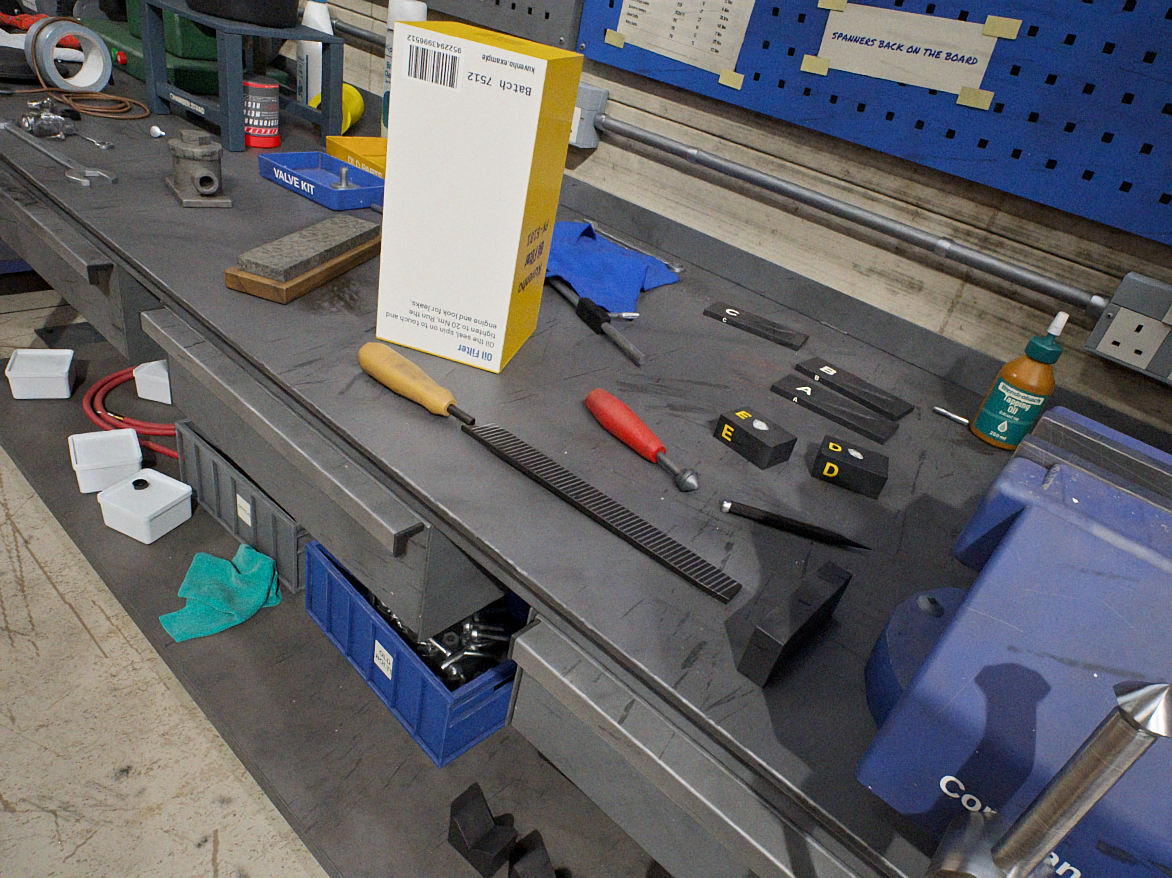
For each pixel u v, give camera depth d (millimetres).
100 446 1502
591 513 542
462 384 677
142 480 1431
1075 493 301
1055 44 769
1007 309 894
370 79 1507
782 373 857
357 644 1232
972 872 265
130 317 905
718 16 987
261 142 1177
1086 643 277
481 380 691
